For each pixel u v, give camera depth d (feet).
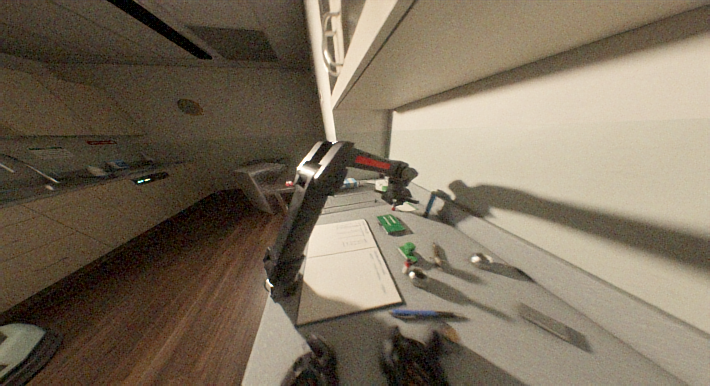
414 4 0.398
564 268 0.834
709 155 0.491
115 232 4.338
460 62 0.772
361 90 1.204
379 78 0.947
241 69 5.834
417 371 0.587
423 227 1.573
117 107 5.587
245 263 3.857
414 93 1.401
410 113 1.957
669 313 0.608
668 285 0.598
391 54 0.653
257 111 6.778
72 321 2.778
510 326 0.770
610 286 0.712
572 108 0.730
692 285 0.556
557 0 0.407
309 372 0.624
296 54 5.063
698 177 0.512
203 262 3.957
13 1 2.746
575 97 0.715
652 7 0.452
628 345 0.685
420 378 0.575
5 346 2.025
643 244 0.630
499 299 0.891
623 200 0.653
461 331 0.761
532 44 0.631
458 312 0.839
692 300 0.562
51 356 2.267
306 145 8.223
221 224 5.665
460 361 0.664
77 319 2.806
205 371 2.097
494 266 1.100
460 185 1.446
